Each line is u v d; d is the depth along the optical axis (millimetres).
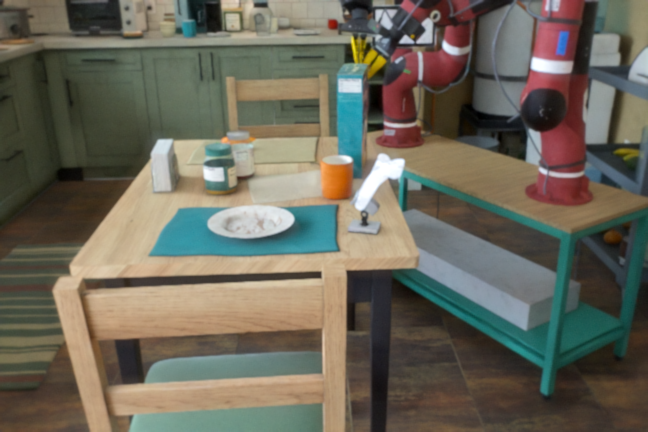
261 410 1271
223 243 1364
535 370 2166
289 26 4360
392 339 2359
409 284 2508
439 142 2678
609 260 2592
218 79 3919
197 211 1544
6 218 3496
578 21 1652
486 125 4090
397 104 2559
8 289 2764
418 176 2315
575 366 2184
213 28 3870
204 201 1619
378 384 1474
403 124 2598
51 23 4316
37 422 1955
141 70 3895
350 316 2394
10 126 3448
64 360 2264
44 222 3512
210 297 886
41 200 3851
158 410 983
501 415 1953
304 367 1413
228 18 4070
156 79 3918
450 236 2621
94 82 3908
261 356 1460
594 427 1896
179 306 890
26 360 2252
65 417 1975
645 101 3102
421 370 2176
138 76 3900
